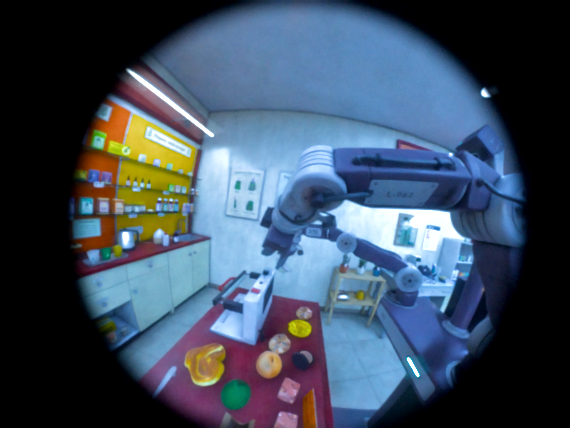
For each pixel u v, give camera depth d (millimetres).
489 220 96
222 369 316
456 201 112
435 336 260
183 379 254
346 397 737
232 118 1795
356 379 894
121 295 699
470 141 239
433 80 775
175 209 1467
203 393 237
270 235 231
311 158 141
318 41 742
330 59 893
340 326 1617
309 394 271
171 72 970
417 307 405
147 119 963
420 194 125
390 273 1601
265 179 1836
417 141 1655
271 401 262
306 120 1741
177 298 1325
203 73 1066
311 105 1579
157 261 1068
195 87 1260
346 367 1024
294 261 1895
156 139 1119
